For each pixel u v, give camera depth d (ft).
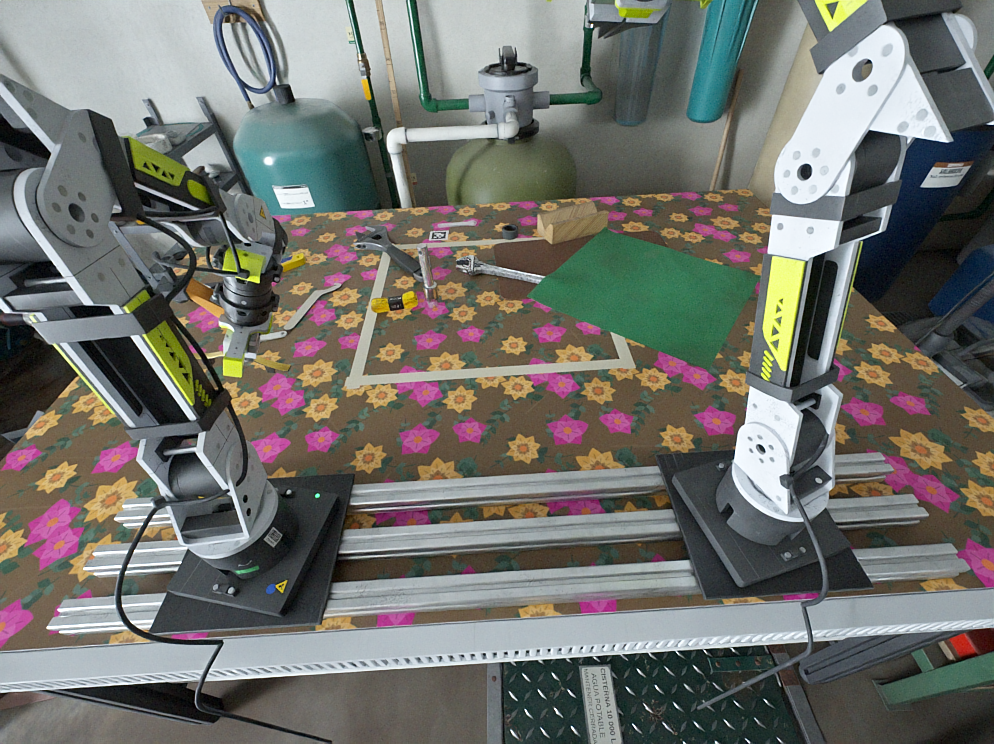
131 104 5.820
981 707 3.319
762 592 1.545
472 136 4.086
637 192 6.886
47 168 0.895
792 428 1.327
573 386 2.434
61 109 0.947
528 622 1.620
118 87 5.679
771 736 3.248
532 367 2.551
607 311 2.887
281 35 5.345
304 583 1.624
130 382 1.259
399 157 4.207
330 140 4.760
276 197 4.944
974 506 1.862
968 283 5.992
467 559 1.782
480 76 4.508
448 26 5.331
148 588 1.747
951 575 1.639
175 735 3.377
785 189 1.090
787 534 1.544
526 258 3.380
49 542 1.899
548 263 3.318
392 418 2.319
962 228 7.510
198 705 1.398
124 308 1.048
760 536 1.585
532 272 3.238
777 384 1.310
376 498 1.881
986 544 1.749
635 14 1.487
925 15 0.848
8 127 0.986
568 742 3.266
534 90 5.844
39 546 1.888
